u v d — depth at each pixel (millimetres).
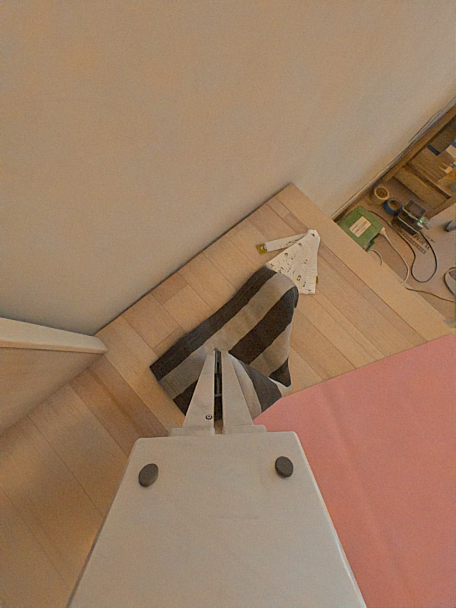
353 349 272
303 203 318
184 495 68
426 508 237
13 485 204
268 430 237
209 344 238
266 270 262
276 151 229
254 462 77
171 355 231
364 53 217
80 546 199
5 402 170
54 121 89
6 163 89
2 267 117
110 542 59
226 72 125
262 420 239
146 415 228
